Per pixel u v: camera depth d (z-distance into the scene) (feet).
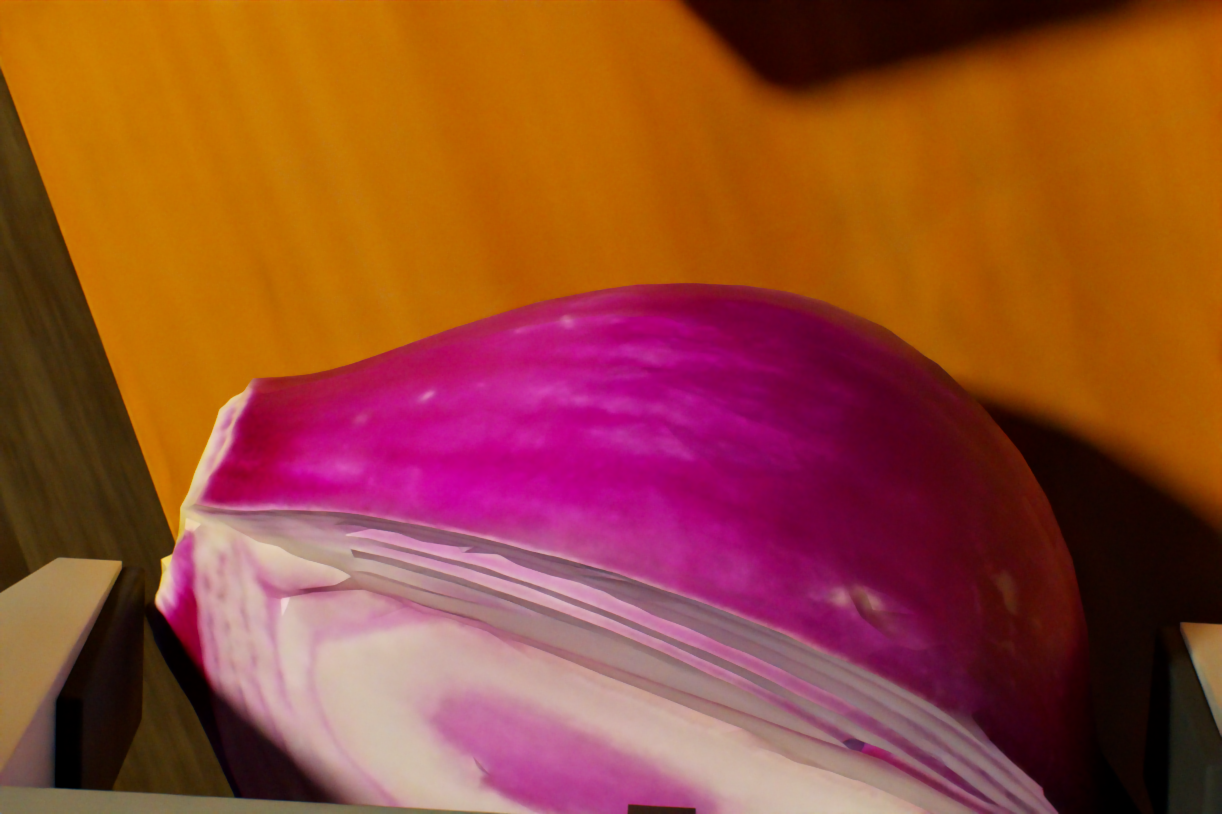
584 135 1.051
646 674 0.950
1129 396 1.046
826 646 0.878
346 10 1.052
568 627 0.939
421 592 0.958
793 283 1.056
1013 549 0.925
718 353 0.923
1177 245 1.023
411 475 0.916
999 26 1.007
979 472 0.928
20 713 0.870
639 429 0.901
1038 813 0.949
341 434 0.942
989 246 1.036
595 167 1.054
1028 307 1.041
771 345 0.928
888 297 1.050
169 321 1.110
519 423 0.914
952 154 1.027
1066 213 1.026
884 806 0.970
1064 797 0.943
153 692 4.619
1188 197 1.016
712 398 0.908
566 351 0.931
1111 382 1.045
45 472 4.514
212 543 0.968
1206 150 1.009
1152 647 1.079
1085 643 0.963
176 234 1.097
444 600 0.957
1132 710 1.090
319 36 1.057
